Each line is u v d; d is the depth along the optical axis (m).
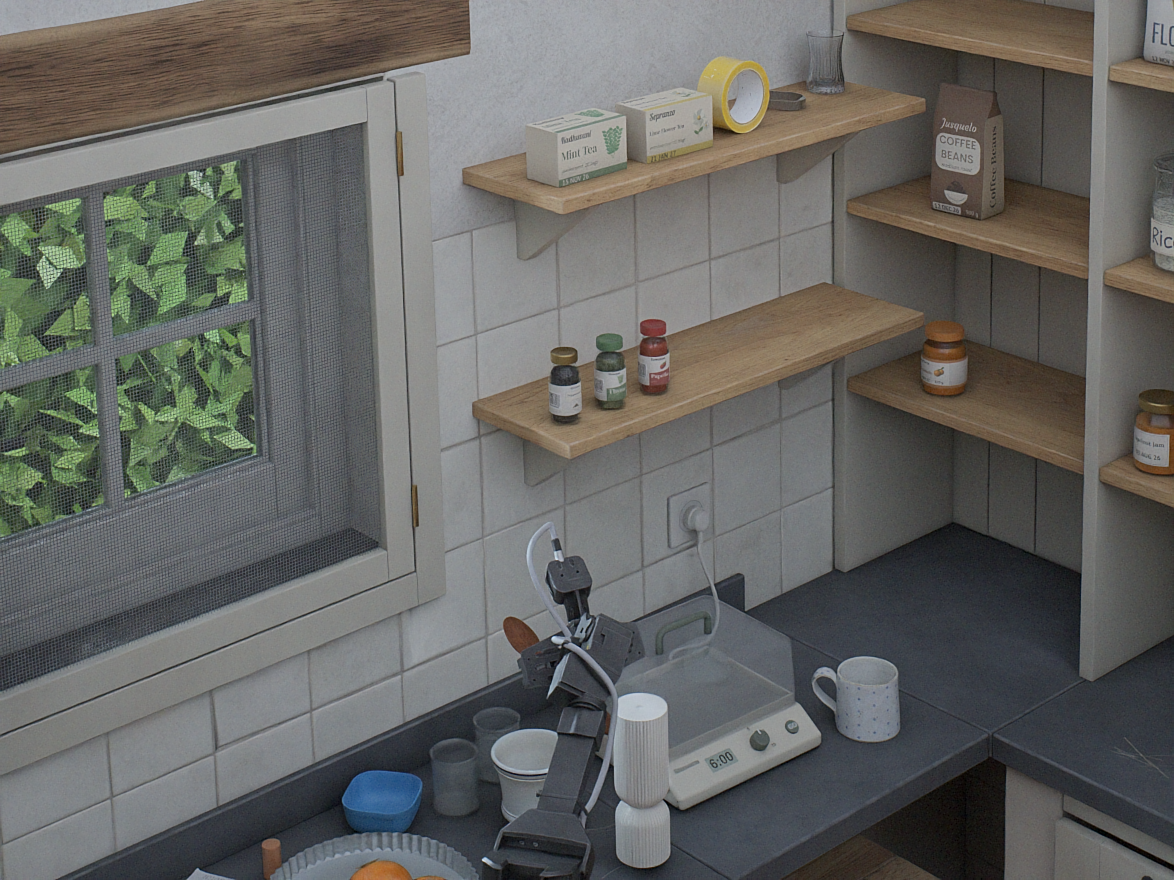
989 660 3.345
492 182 2.978
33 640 2.675
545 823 2.330
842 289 3.513
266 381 3.060
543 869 2.254
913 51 3.570
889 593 3.565
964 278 3.708
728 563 3.493
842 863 3.286
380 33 2.899
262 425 3.069
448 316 3.043
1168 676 3.285
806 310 3.422
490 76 3.038
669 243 3.307
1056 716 3.183
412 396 2.998
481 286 3.075
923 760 3.078
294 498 2.905
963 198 3.398
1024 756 3.101
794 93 3.321
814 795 3.000
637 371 3.191
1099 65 3.092
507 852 2.302
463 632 3.143
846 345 3.286
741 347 3.274
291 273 3.050
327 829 2.952
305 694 2.969
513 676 3.198
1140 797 2.974
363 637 3.023
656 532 3.375
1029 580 3.596
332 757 2.997
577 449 2.950
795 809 2.968
